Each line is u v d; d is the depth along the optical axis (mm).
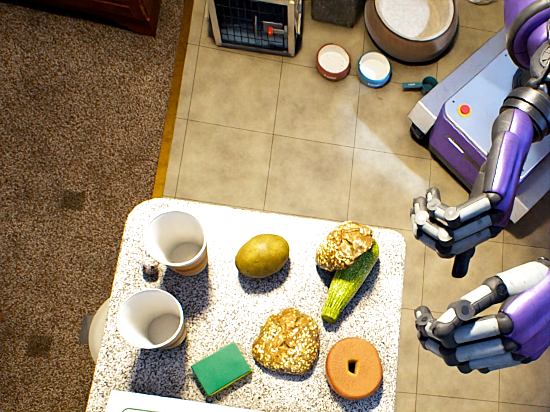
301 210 1942
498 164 793
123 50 1974
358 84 2088
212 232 945
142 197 1865
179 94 1965
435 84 2113
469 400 1886
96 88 1922
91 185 1853
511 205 840
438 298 1950
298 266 956
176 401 835
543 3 837
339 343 899
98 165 1866
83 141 1875
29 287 1748
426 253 1981
